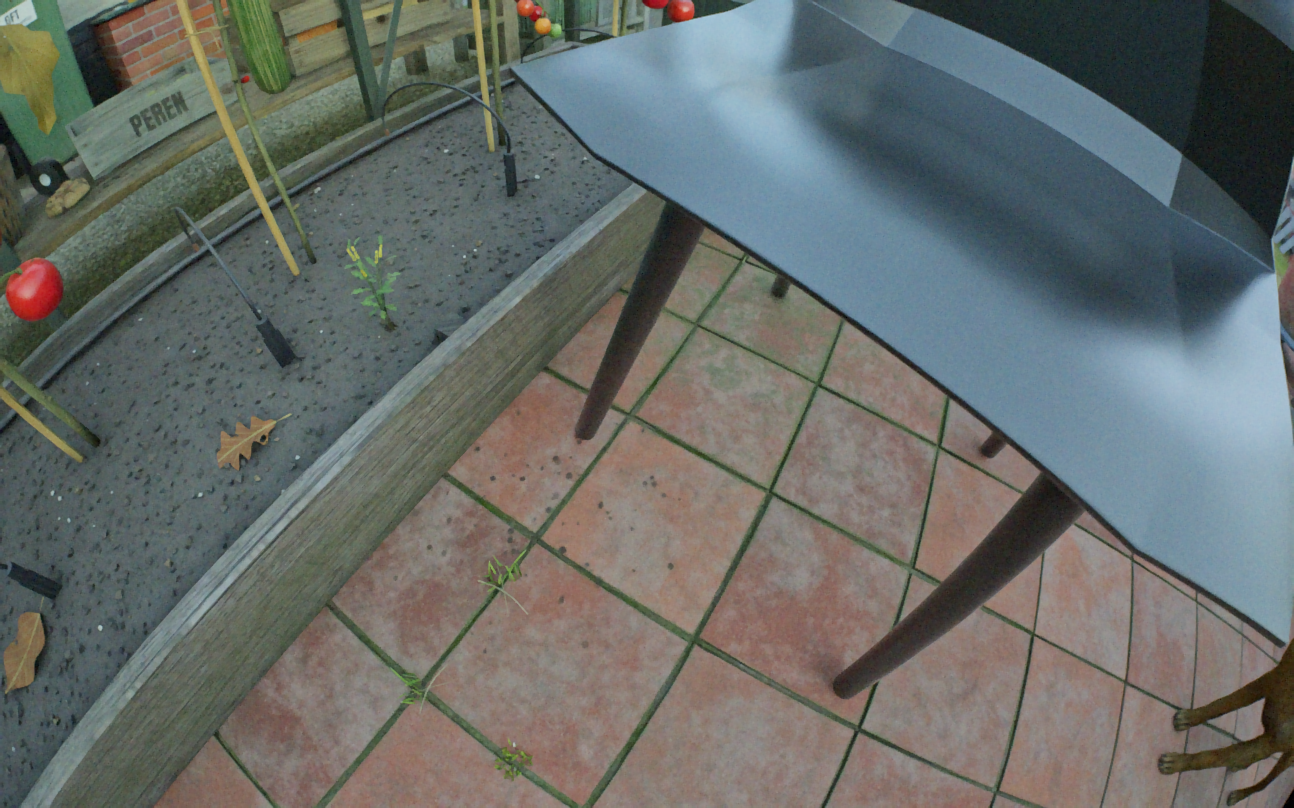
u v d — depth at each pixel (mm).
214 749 355
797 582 498
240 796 330
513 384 622
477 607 480
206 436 447
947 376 143
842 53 344
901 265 168
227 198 1013
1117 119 246
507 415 632
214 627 329
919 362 147
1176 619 399
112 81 1620
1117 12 198
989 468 582
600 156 222
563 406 643
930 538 523
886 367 695
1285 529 71
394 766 374
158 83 802
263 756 361
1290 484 80
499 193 732
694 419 632
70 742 216
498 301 534
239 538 354
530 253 636
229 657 356
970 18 306
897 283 164
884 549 518
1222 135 165
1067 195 225
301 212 710
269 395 479
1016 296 153
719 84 257
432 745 390
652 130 228
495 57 706
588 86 251
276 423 462
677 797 366
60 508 375
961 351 146
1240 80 125
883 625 462
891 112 269
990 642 437
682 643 460
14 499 370
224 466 427
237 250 651
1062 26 245
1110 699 359
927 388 671
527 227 674
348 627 457
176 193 1058
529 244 648
